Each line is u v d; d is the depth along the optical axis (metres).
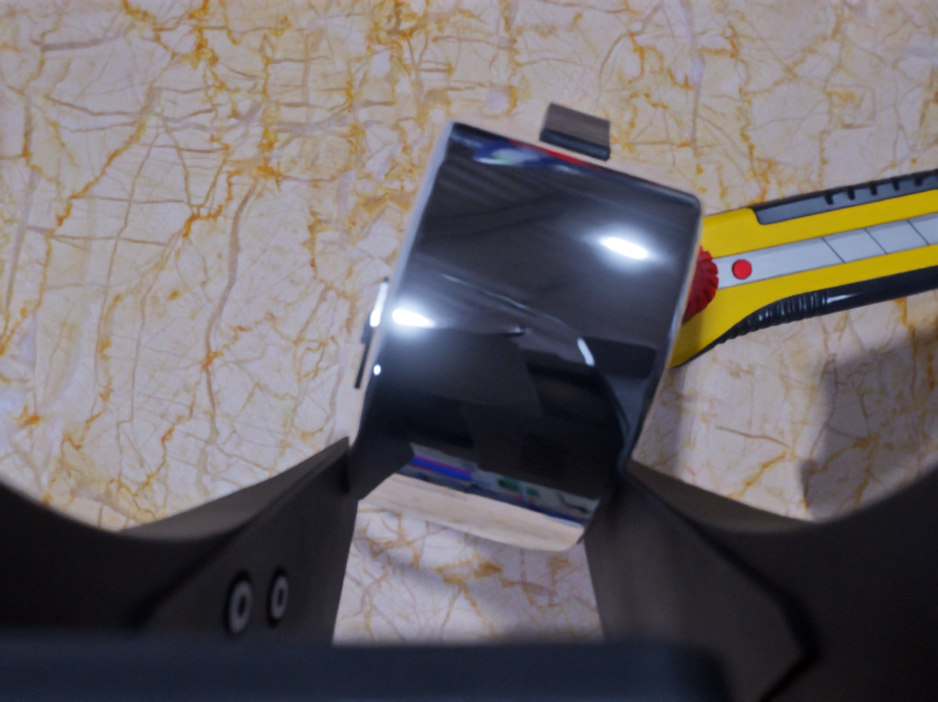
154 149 0.230
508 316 0.098
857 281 0.201
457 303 0.098
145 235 0.230
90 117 0.231
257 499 0.090
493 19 0.225
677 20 0.222
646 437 0.222
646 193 0.101
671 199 0.102
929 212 0.201
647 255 0.099
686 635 0.079
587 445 0.101
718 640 0.069
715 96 0.222
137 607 0.055
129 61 0.231
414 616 0.226
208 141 0.230
